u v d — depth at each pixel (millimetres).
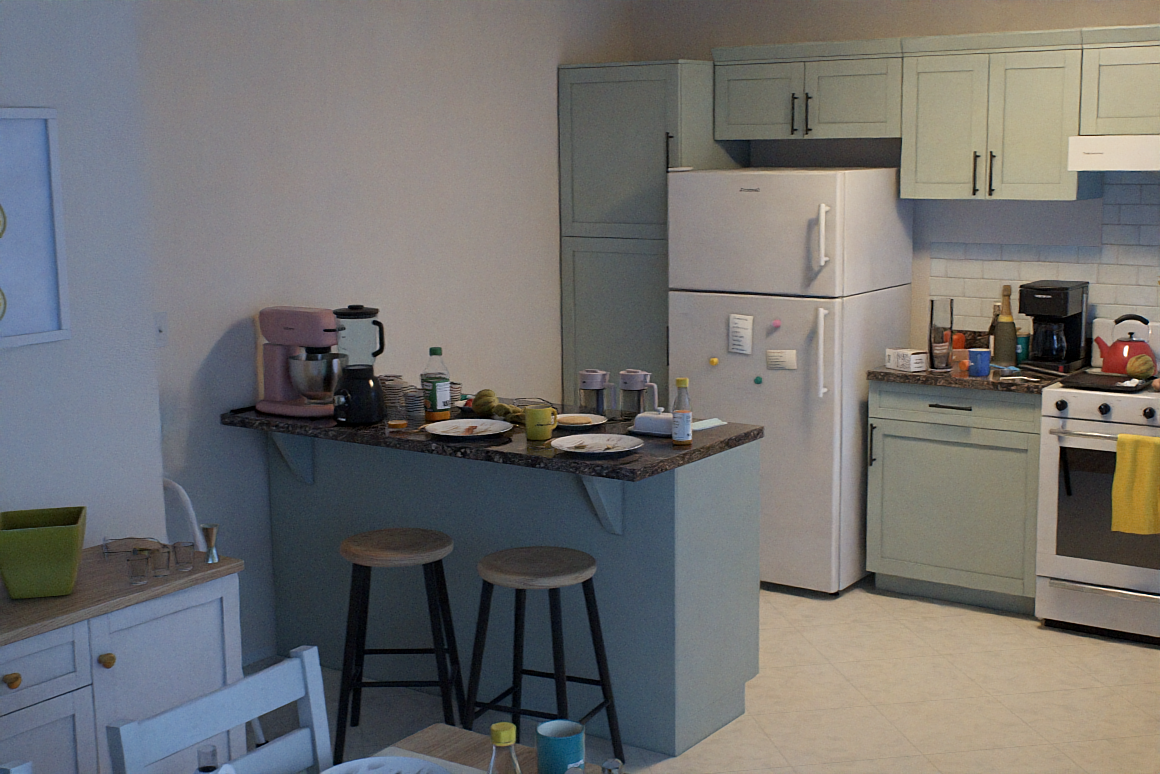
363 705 4918
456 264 6086
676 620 4409
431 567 4375
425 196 5899
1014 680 5067
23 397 3590
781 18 6562
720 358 6073
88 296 3719
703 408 6151
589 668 4609
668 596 4406
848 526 5991
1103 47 5488
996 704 4855
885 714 4783
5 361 3543
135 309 3838
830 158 6519
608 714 4384
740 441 4644
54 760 3251
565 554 4320
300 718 2685
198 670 3565
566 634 4643
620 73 6351
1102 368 5691
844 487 5931
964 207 6207
